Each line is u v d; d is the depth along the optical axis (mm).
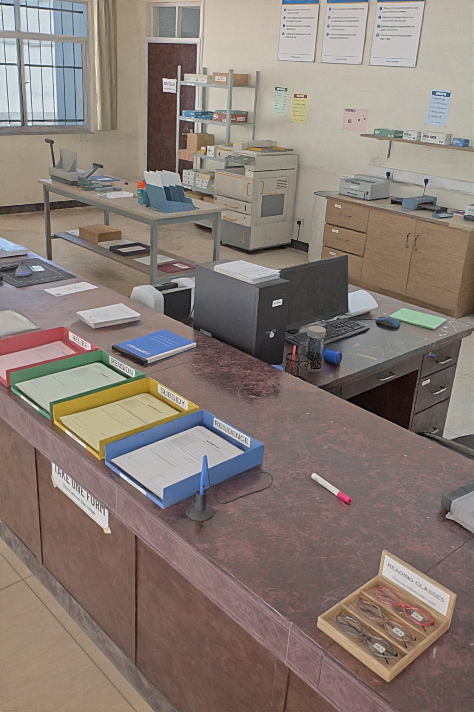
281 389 2269
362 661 1236
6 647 2294
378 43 6275
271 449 1909
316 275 3015
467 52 5691
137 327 2717
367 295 3386
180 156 8076
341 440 1978
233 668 1720
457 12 5678
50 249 6591
